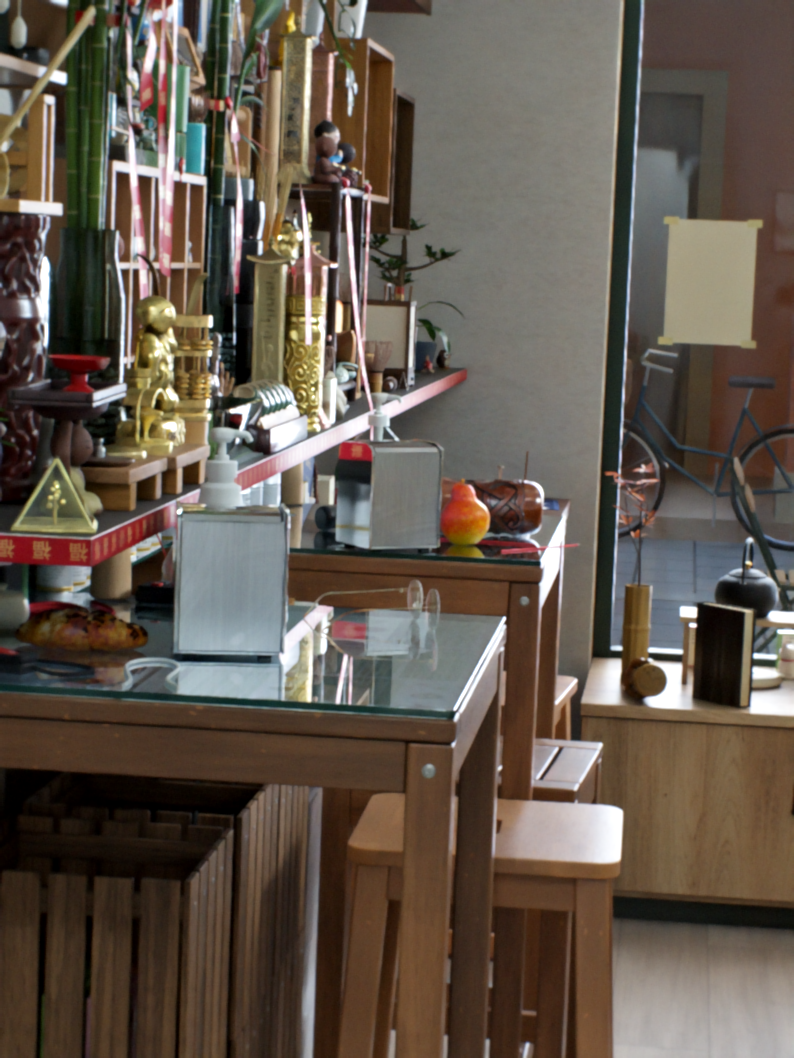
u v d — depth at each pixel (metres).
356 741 2.304
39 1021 2.941
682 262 6.188
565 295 5.995
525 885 3.119
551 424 6.030
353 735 2.300
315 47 4.375
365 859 3.113
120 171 3.015
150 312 2.777
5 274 2.509
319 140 4.205
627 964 5.359
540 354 6.016
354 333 4.502
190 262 3.512
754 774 5.608
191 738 2.321
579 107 5.947
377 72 5.224
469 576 3.460
